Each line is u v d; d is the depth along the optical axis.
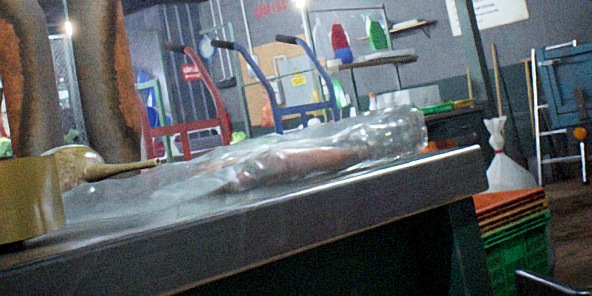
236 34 11.425
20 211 0.590
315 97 7.635
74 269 0.513
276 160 0.676
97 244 0.530
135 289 0.538
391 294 0.775
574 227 5.762
